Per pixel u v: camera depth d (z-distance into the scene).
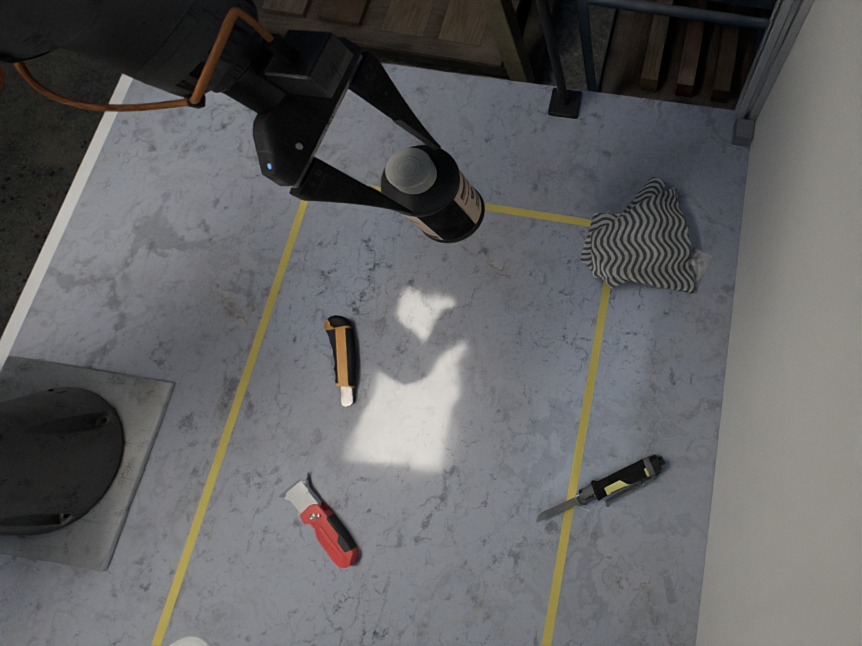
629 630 0.747
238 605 0.759
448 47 1.734
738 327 0.788
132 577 0.770
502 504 0.791
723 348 0.848
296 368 0.846
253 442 0.817
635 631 0.747
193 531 0.785
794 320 0.512
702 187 0.920
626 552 0.773
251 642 0.747
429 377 0.840
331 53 0.340
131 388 0.830
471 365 0.845
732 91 1.717
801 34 0.669
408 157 0.507
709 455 0.807
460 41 1.738
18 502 0.698
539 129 0.951
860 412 0.339
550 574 0.766
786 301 0.550
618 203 0.914
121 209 0.918
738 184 0.921
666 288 0.851
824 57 0.548
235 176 0.932
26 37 0.256
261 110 0.386
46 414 0.748
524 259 0.889
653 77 1.653
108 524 0.780
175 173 0.935
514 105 0.964
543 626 0.749
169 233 0.906
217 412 0.829
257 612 0.757
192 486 0.801
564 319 0.862
